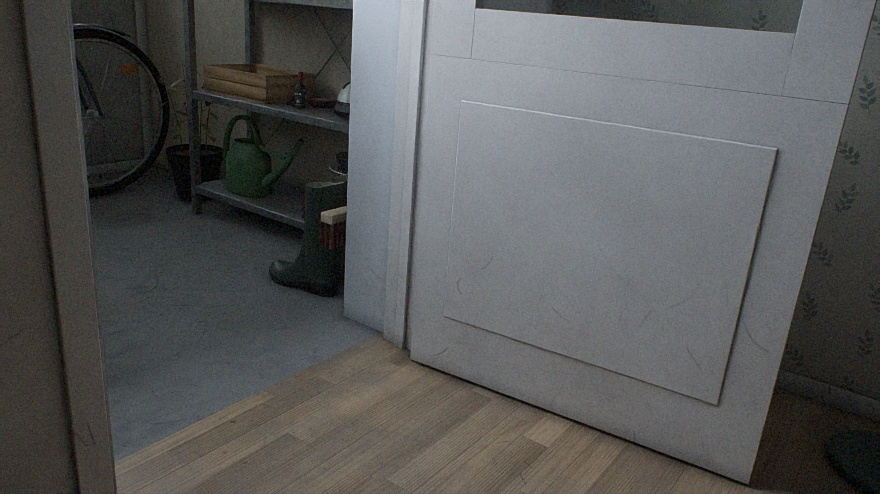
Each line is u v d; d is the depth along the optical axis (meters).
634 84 1.346
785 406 1.745
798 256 1.268
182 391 1.610
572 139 1.434
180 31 3.179
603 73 1.372
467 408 1.630
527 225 1.537
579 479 1.412
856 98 1.591
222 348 1.815
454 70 1.543
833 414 1.725
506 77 1.482
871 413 1.709
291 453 1.424
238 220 2.818
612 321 1.487
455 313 1.699
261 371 1.720
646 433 1.514
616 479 1.421
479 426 1.564
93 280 1.052
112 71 3.261
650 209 1.385
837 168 1.645
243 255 2.455
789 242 1.270
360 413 1.578
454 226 1.639
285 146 2.929
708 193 1.319
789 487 1.437
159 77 3.076
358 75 1.809
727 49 1.246
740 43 1.233
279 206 2.632
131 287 2.132
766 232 1.286
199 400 1.580
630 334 1.473
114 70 3.267
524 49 1.446
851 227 1.655
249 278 2.264
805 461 1.528
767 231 1.285
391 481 1.364
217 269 2.316
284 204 2.661
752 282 1.321
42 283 1.002
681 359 1.427
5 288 0.962
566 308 1.537
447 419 1.581
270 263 2.402
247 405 1.576
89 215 1.033
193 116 2.727
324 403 1.606
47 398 1.053
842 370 1.737
